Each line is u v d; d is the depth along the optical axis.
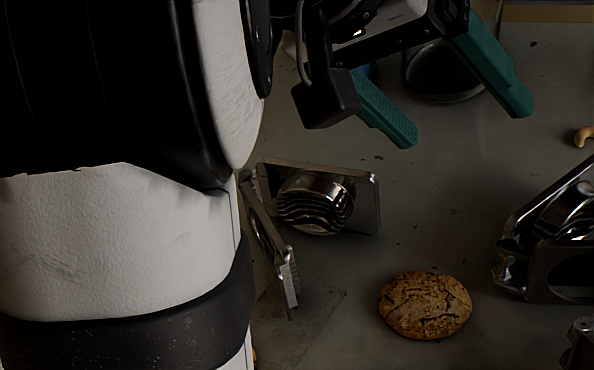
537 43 0.860
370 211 0.751
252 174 0.788
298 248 0.799
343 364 0.710
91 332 0.151
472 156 0.799
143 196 0.141
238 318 0.161
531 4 0.988
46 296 0.152
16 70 0.132
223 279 0.158
